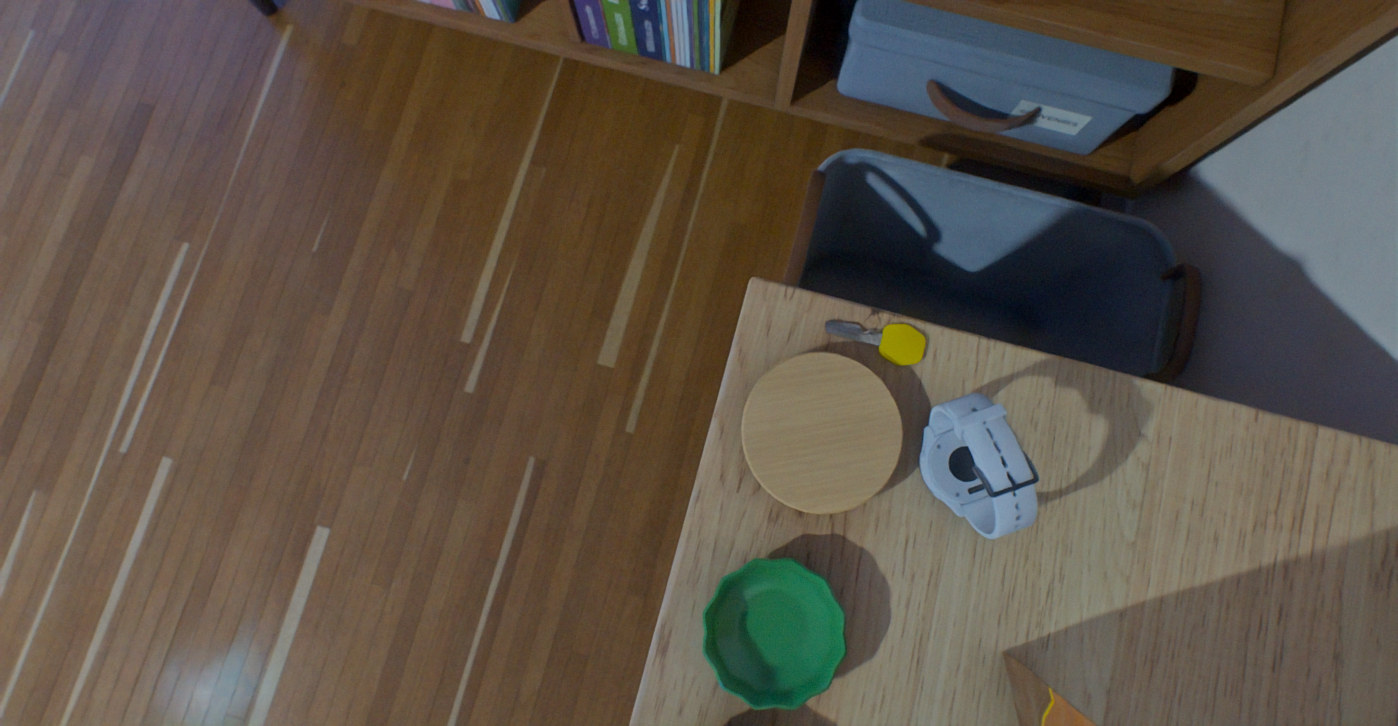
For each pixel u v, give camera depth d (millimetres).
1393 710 377
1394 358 494
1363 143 572
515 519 933
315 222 997
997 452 337
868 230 893
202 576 923
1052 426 401
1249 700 378
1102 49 705
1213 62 622
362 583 921
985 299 971
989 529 367
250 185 1006
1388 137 549
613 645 908
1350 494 395
